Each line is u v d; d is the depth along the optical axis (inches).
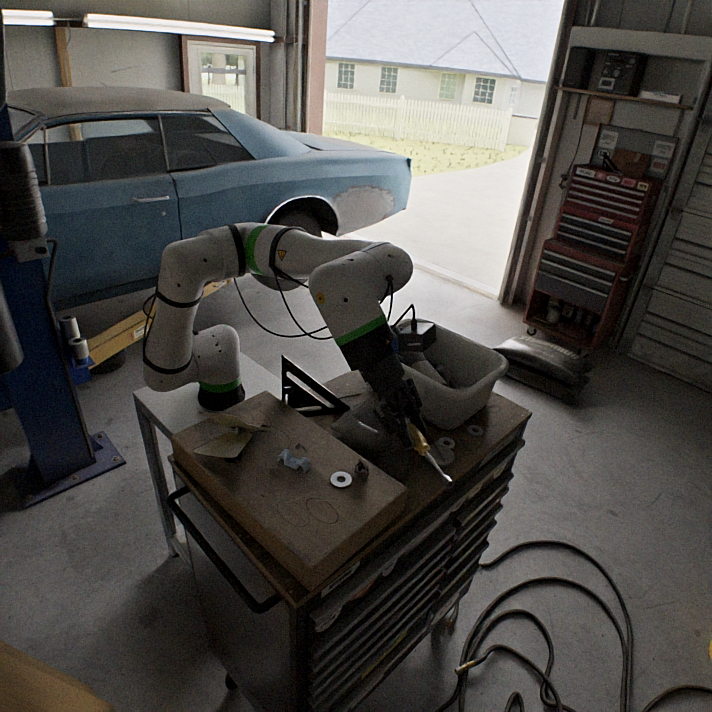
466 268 211.65
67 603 69.20
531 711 62.14
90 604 69.58
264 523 33.75
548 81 143.98
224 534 38.05
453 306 175.20
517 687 64.89
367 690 55.01
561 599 77.49
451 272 205.55
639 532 90.89
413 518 40.79
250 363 69.37
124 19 172.93
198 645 66.40
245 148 122.26
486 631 71.97
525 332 162.15
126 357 124.67
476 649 69.42
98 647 64.29
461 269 209.94
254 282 178.77
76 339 80.24
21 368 75.77
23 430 81.44
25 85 169.58
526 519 92.04
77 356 79.67
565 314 159.70
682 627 73.78
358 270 32.74
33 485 86.90
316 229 149.91
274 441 41.20
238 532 36.02
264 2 220.93
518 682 65.50
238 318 153.17
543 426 118.04
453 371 56.39
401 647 55.44
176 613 70.13
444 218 283.95
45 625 65.83
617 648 70.46
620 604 77.14
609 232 133.68
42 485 87.17
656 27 125.12
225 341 56.22
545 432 116.04
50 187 92.22
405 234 248.09
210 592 48.60
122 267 108.22
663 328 143.46
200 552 45.74
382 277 34.18
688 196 125.94
